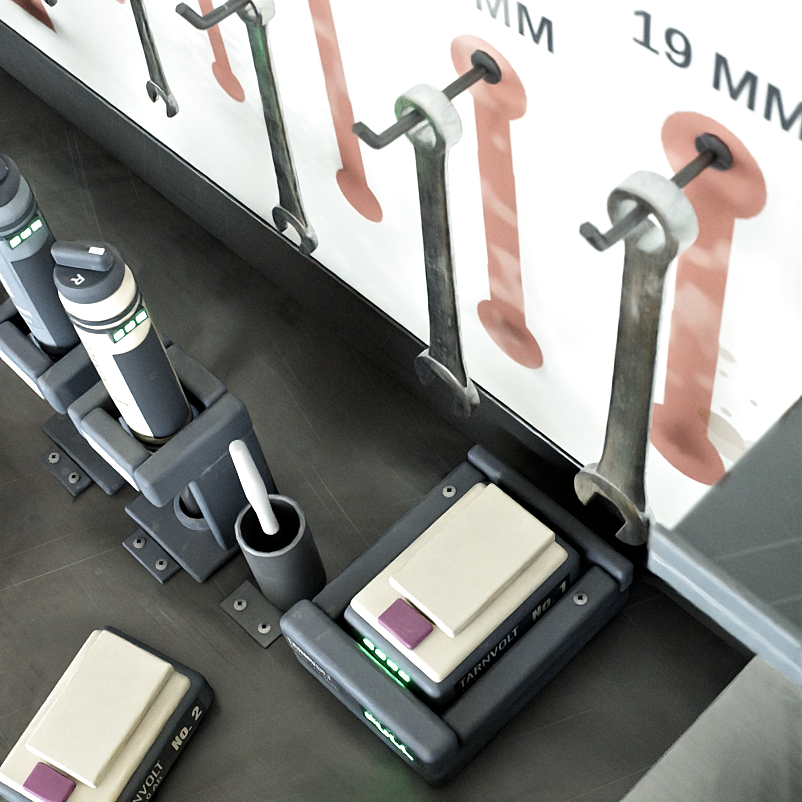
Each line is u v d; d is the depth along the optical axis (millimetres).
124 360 702
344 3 603
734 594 365
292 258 904
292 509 798
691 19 441
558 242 609
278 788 783
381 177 698
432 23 561
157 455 757
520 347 714
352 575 793
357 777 782
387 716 735
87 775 743
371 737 794
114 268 662
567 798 764
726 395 590
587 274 609
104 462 900
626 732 780
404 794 774
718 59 445
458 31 550
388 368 911
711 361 580
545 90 534
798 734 570
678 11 443
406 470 882
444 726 730
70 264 660
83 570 867
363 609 757
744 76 441
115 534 879
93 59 901
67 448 909
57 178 1043
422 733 728
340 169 729
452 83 544
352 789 779
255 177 829
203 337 952
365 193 726
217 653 830
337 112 684
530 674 754
